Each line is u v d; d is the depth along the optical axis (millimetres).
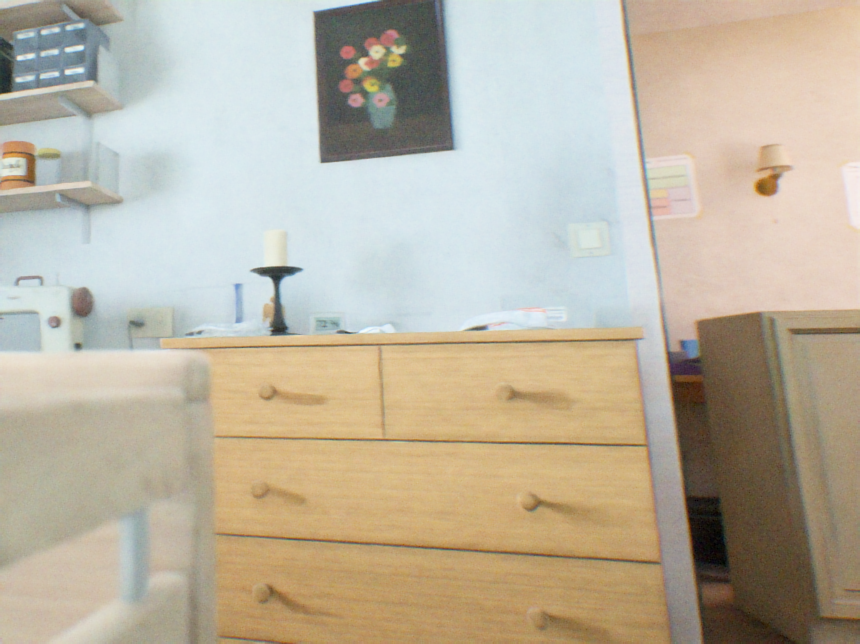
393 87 2129
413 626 1463
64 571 594
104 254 2353
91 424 424
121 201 2352
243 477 1624
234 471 1633
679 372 3017
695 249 3510
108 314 2312
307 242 2143
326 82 2199
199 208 2272
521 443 1469
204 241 2248
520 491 1442
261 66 2285
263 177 2221
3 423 344
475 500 1465
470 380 1506
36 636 593
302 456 1590
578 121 1957
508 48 2049
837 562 2155
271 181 2211
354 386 1579
